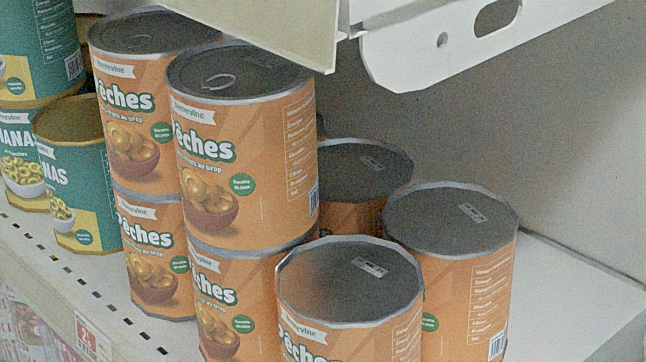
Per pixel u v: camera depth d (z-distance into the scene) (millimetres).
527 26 474
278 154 581
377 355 566
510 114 799
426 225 646
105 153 776
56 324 798
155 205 682
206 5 433
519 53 767
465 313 635
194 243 628
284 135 577
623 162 729
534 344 703
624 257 764
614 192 746
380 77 407
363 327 552
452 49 436
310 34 383
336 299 576
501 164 830
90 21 1018
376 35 395
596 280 770
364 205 677
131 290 755
